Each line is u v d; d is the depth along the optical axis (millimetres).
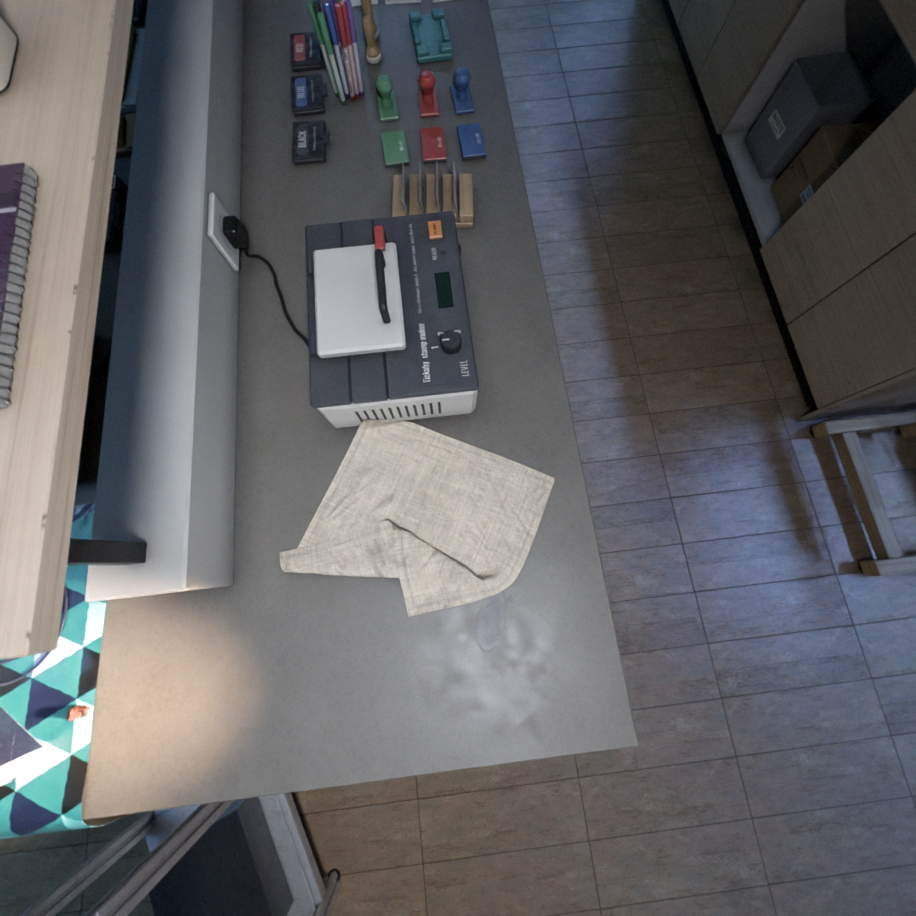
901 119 1165
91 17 396
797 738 1335
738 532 1503
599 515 1522
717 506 1528
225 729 559
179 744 554
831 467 1563
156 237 626
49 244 329
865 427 1508
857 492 1478
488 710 562
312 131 809
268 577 609
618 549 1491
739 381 1655
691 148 1962
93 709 566
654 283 1773
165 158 665
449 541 619
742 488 1544
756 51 1610
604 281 1777
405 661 579
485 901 1232
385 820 1286
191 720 562
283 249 756
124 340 581
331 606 598
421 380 566
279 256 752
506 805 1294
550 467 648
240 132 819
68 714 540
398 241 625
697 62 1935
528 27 2177
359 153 812
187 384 564
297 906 1112
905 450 1578
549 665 576
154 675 576
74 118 363
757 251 1776
